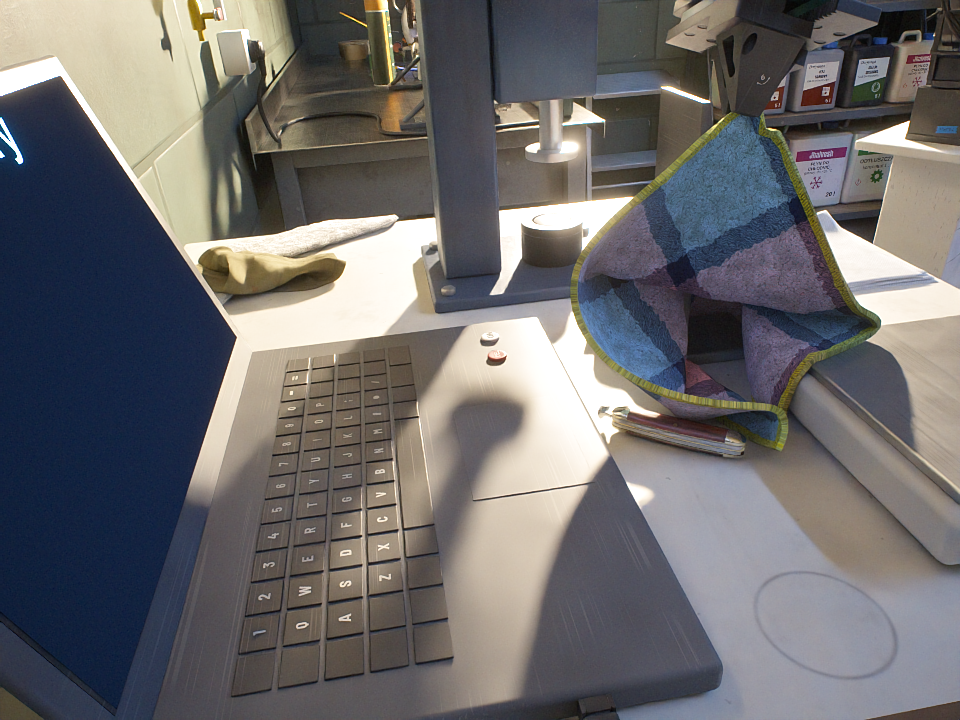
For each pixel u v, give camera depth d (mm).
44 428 276
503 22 536
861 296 595
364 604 312
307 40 2823
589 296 456
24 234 315
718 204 426
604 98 3032
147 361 373
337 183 1439
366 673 282
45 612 239
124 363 351
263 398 471
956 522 314
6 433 255
